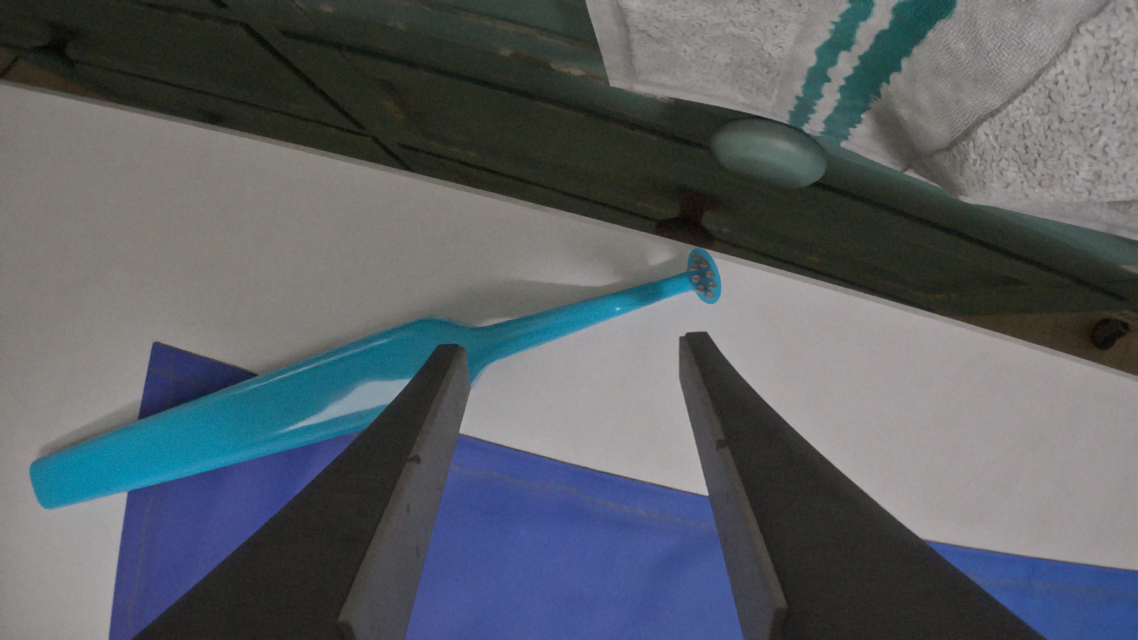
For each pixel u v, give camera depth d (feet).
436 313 0.457
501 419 0.454
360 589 0.183
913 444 0.451
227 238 0.460
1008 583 0.444
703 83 0.630
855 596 0.165
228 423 0.412
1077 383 0.450
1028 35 0.328
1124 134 0.331
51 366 0.459
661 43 0.562
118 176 0.463
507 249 0.458
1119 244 0.845
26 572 0.454
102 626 0.453
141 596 0.450
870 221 1.135
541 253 0.457
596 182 1.618
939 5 0.358
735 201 1.323
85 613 0.453
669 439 0.453
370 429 0.271
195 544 0.451
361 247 0.459
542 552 0.449
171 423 0.419
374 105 1.404
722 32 0.511
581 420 0.454
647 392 0.454
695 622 0.446
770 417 0.263
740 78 0.589
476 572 0.449
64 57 1.419
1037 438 0.449
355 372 0.395
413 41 0.936
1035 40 0.327
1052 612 0.442
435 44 0.924
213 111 2.136
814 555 0.183
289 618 0.167
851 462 0.451
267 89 1.633
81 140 0.465
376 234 0.459
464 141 1.620
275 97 1.643
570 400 0.454
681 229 1.339
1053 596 0.443
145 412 0.455
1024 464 0.449
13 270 0.462
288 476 0.452
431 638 0.448
